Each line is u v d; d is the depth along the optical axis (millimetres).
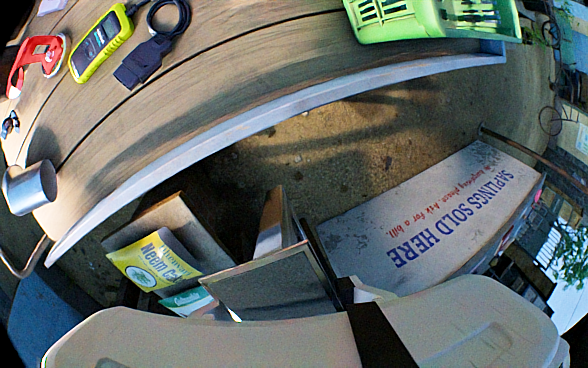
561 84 2254
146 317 61
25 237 547
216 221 1219
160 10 159
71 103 156
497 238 834
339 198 1423
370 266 1081
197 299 721
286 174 1210
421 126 1341
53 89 122
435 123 1366
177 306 714
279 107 221
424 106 1264
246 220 1280
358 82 231
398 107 1209
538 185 898
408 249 1077
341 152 1253
